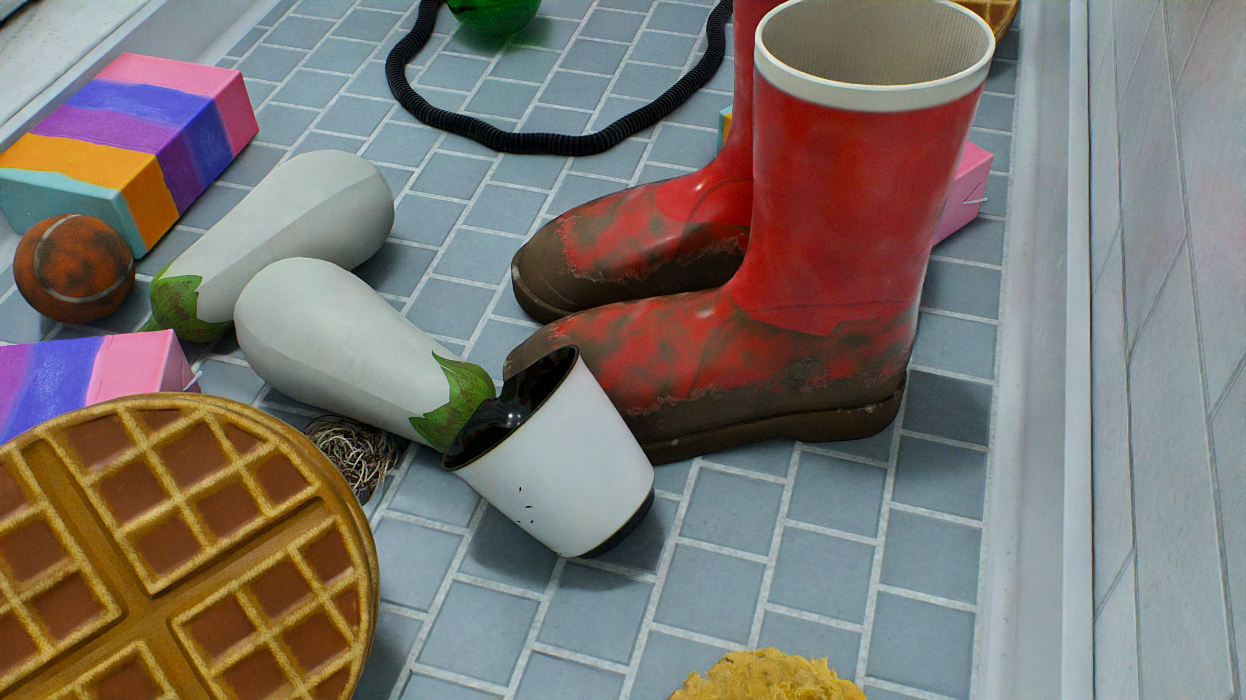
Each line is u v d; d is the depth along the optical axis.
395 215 0.724
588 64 0.850
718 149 0.731
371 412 0.557
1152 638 0.367
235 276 0.615
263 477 0.447
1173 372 0.403
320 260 0.592
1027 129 0.775
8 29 0.795
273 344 0.559
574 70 0.844
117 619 0.421
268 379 0.575
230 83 0.744
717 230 0.606
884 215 0.457
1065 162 0.665
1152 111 0.521
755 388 0.545
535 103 0.813
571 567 0.529
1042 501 0.513
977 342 0.629
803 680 0.421
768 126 0.447
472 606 0.515
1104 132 0.632
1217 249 0.380
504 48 0.869
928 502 0.551
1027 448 0.561
